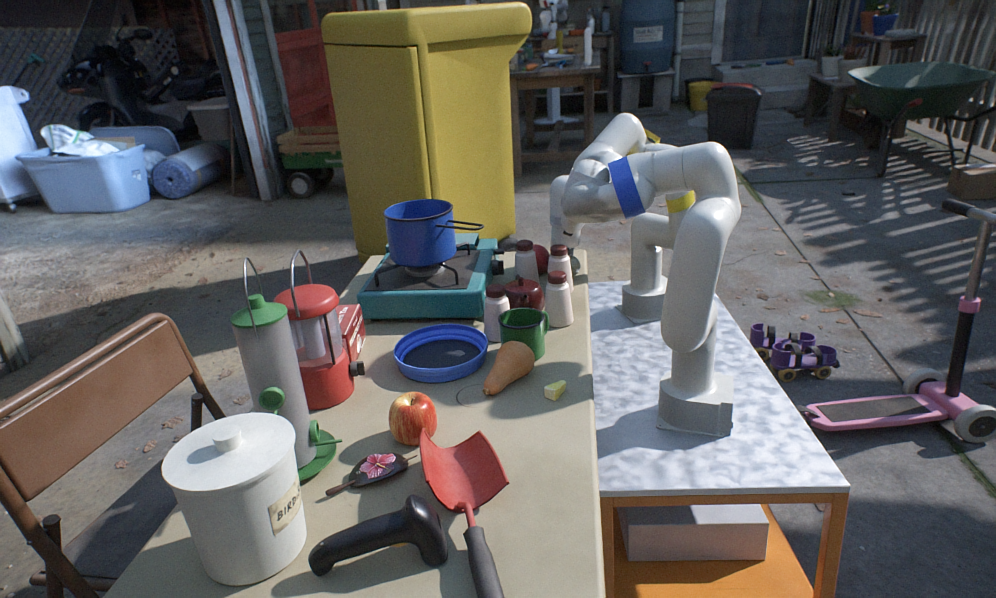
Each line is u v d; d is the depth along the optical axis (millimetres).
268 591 812
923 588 1625
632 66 7395
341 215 4774
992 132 4634
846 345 2628
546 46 5952
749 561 1433
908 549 1724
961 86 4301
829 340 2672
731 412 1310
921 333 2674
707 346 1293
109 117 7084
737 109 5486
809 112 6148
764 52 7740
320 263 3906
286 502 814
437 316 1420
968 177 3973
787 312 2911
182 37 8249
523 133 7034
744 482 1210
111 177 5085
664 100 7520
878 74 5014
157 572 857
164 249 4341
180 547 892
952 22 7374
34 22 8213
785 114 6747
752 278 3258
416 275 1479
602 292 1991
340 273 3736
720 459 1270
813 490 1194
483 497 910
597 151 1520
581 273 1625
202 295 3581
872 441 2101
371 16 2986
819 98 6473
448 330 1353
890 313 2839
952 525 1791
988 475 1952
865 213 3964
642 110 7471
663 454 1293
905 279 3123
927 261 3286
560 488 932
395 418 1021
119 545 1284
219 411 1483
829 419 2098
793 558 1434
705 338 1208
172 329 1409
